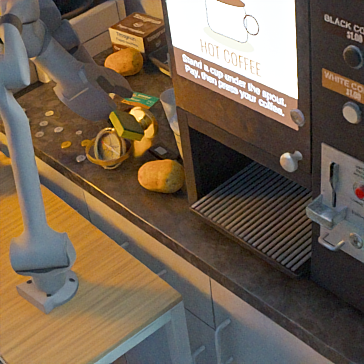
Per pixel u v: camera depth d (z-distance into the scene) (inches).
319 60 40.30
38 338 55.00
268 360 56.79
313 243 50.01
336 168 43.59
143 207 62.36
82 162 68.53
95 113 63.46
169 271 62.69
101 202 66.39
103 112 63.48
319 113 42.67
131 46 79.77
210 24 46.31
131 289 57.14
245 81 46.64
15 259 55.05
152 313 54.95
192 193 59.74
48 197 67.33
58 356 53.40
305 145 45.27
